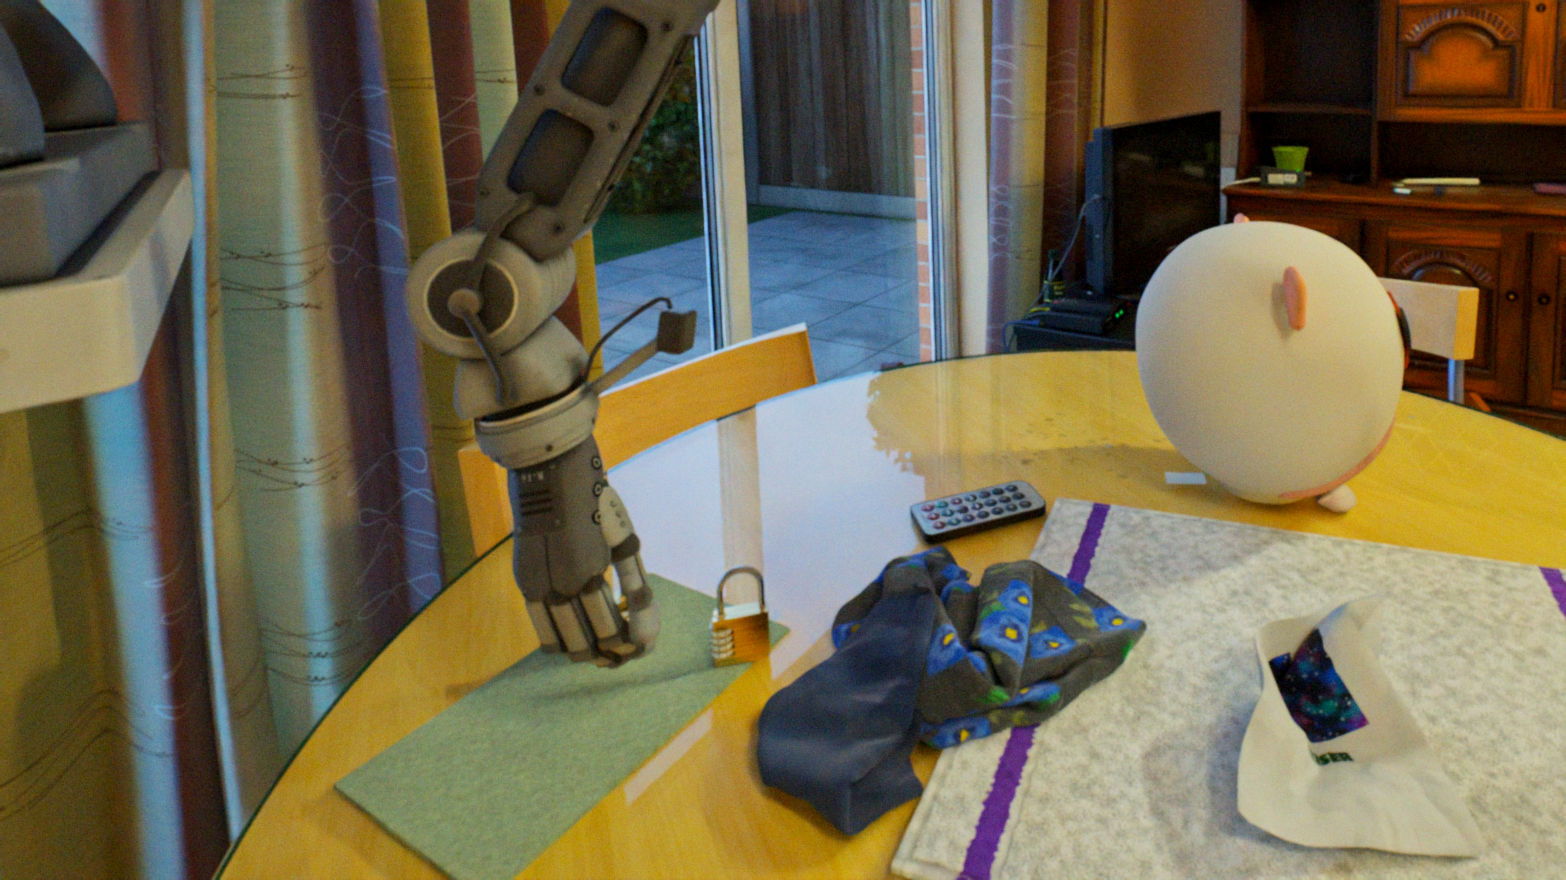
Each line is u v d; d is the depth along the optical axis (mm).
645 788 546
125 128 573
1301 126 3143
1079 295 2443
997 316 2838
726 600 729
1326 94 3091
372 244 1075
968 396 1139
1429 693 596
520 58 1236
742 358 1251
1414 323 1492
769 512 866
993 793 524
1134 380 1180
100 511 925
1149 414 1072
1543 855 477
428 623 708
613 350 3499
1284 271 763
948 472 939
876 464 960
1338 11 3045
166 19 930
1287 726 527
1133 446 989
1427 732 563
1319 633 581
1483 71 2561
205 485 937
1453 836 482
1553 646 639
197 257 924
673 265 4849
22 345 322
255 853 507
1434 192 2679
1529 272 2465
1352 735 550
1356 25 3022
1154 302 849
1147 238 2485
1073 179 2976
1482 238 2496
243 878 492
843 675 607
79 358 332
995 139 2772
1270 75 3178
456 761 557
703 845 506
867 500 885
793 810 528
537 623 496
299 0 1001
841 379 3143
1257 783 498
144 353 367
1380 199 2605
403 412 1081
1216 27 3283
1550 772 530
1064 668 616
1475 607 684
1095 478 919
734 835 512
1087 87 3012
